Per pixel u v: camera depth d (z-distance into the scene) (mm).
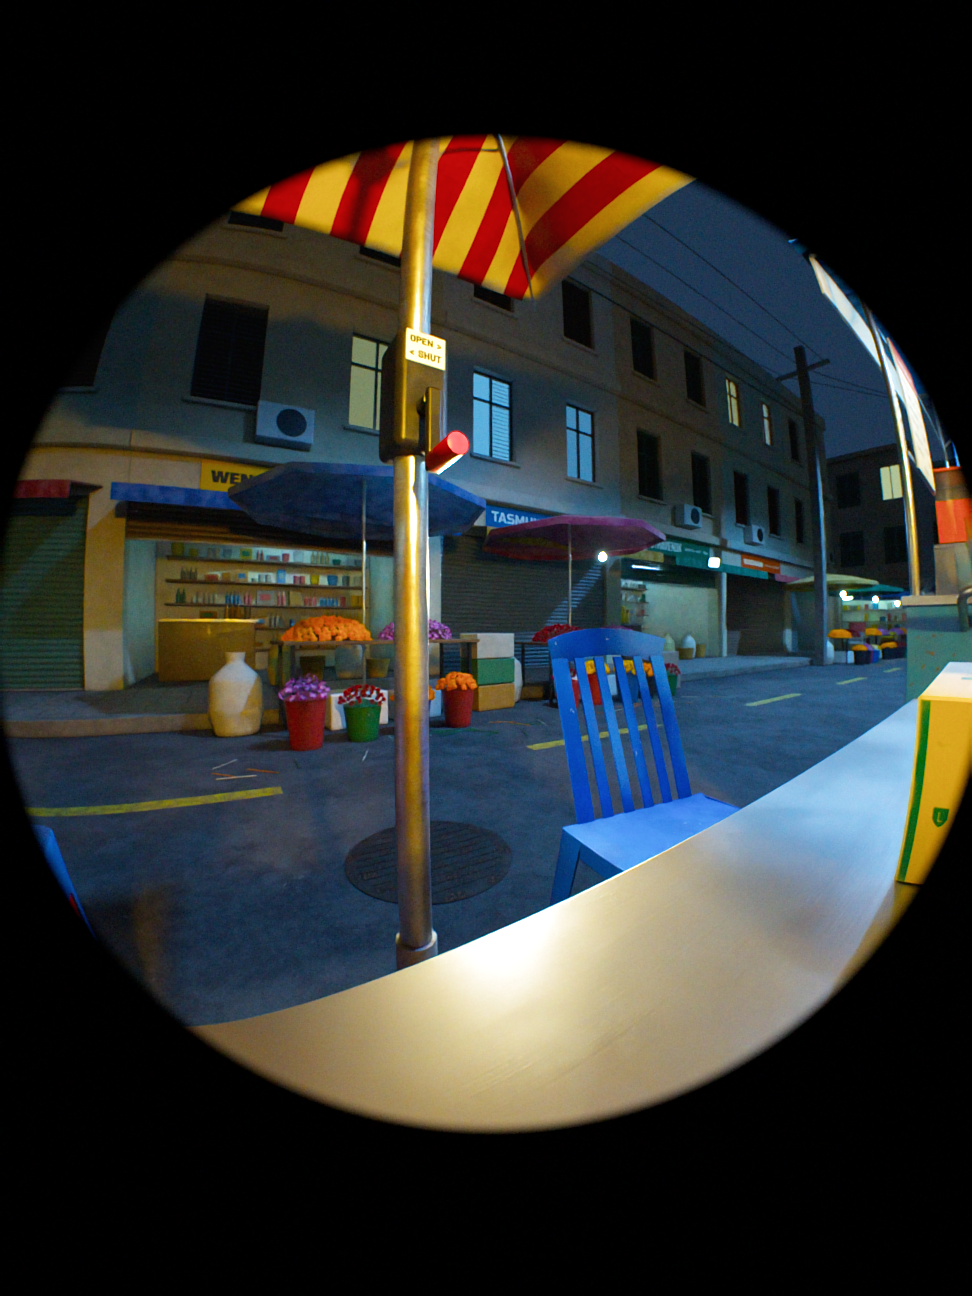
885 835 163
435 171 512
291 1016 88
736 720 3812
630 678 4850
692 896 138
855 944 100
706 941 114
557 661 948
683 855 166
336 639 3481
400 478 502
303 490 4248
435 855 1527
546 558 7028
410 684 500
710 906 131
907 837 125
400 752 503
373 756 2798
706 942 114
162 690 4838
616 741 952
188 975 853
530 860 1496
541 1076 74
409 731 500
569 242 1338
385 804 2004
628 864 693
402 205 1178
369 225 1201
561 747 3012
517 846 1601
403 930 506
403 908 505
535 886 1331
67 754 2478
